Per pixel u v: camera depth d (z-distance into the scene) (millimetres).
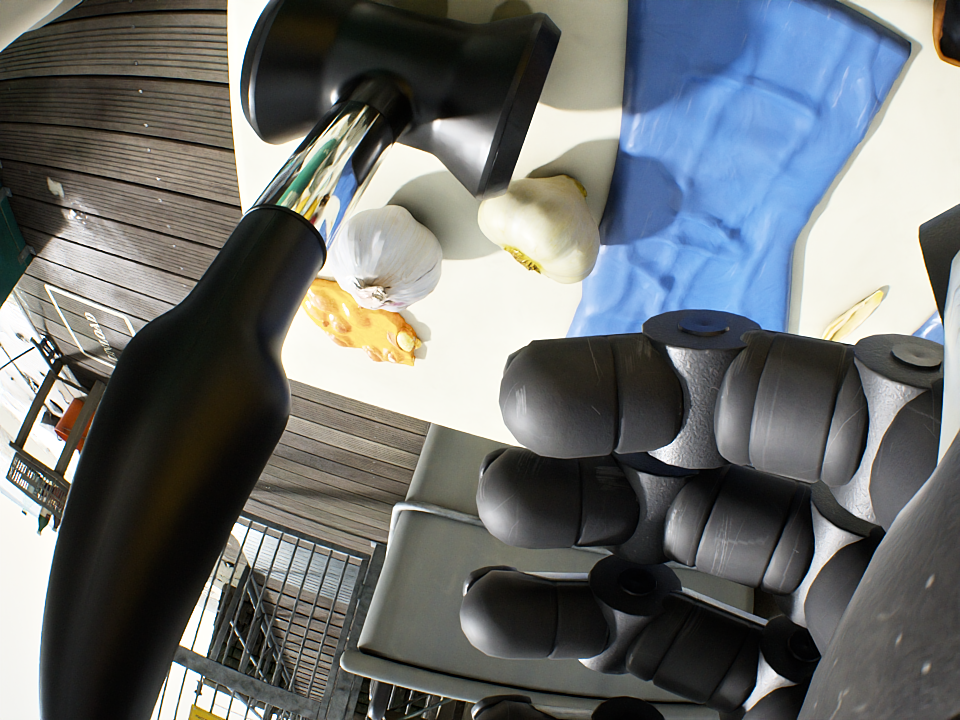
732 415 74
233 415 80
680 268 234
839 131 156
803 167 174
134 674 55
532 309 285
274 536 3493
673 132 179
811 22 128
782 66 148
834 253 209
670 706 398
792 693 70
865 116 146
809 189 180
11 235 1193
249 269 93
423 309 303
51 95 798
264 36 125
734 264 220
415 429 1621
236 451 79
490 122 135
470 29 140
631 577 102
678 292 242
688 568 480
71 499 64
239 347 85
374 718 444
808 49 138
